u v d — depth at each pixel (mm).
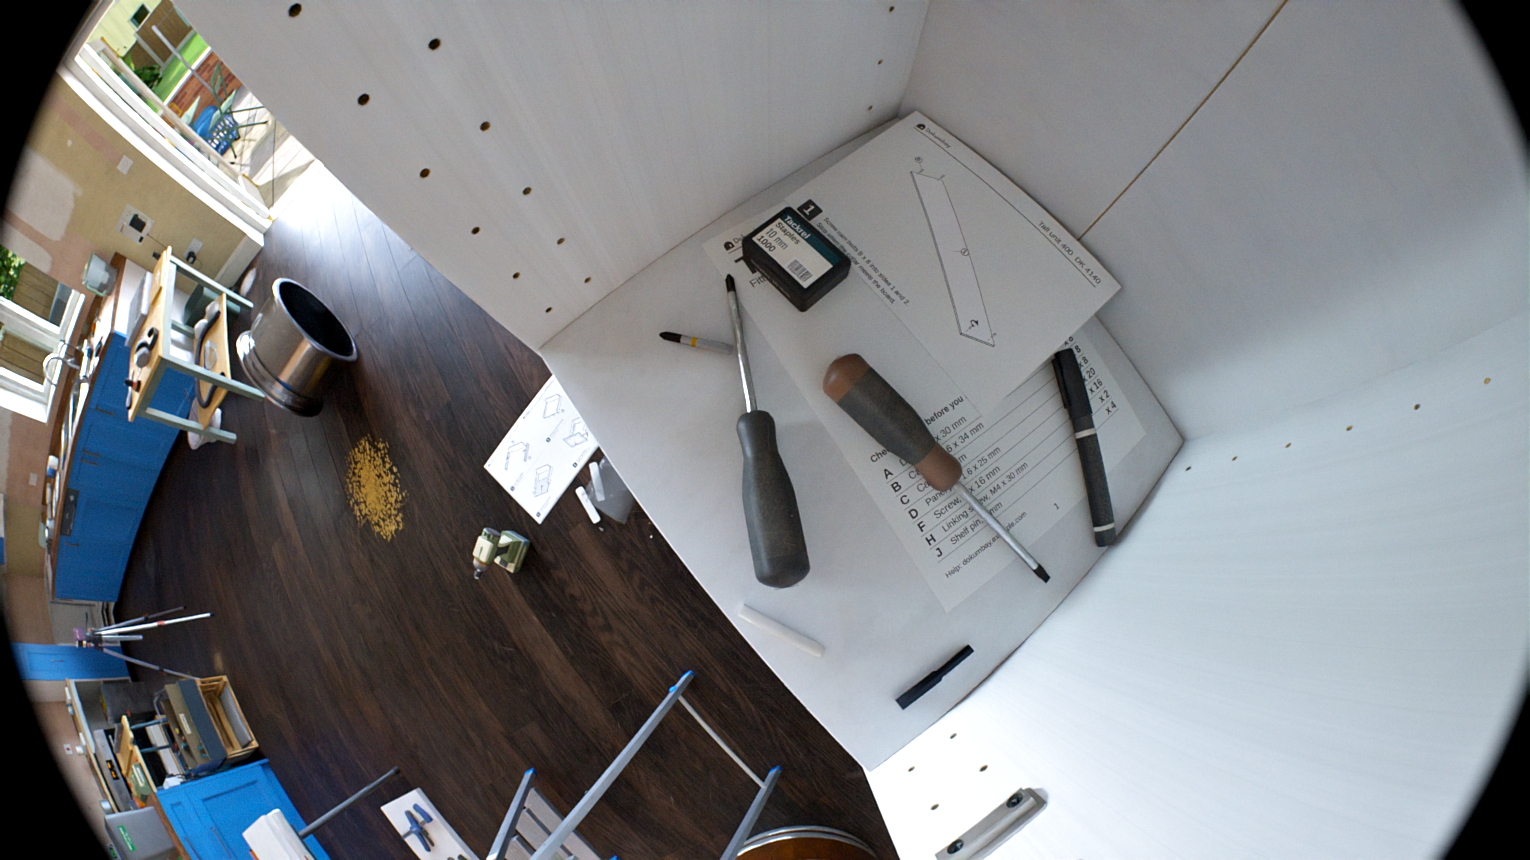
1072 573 299
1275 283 179
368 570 1456
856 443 318
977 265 327
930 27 275
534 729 1360
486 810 1265
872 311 337
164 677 1145
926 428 299
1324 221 128
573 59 164
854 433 319
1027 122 275
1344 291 134
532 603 1460
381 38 96
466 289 233
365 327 1671
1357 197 101
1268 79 112
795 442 318
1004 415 322
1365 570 86
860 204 349
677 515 307
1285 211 149
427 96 130
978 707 259
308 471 1530
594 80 182
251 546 1438
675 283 341
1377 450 110
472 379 1621
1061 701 204
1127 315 311
